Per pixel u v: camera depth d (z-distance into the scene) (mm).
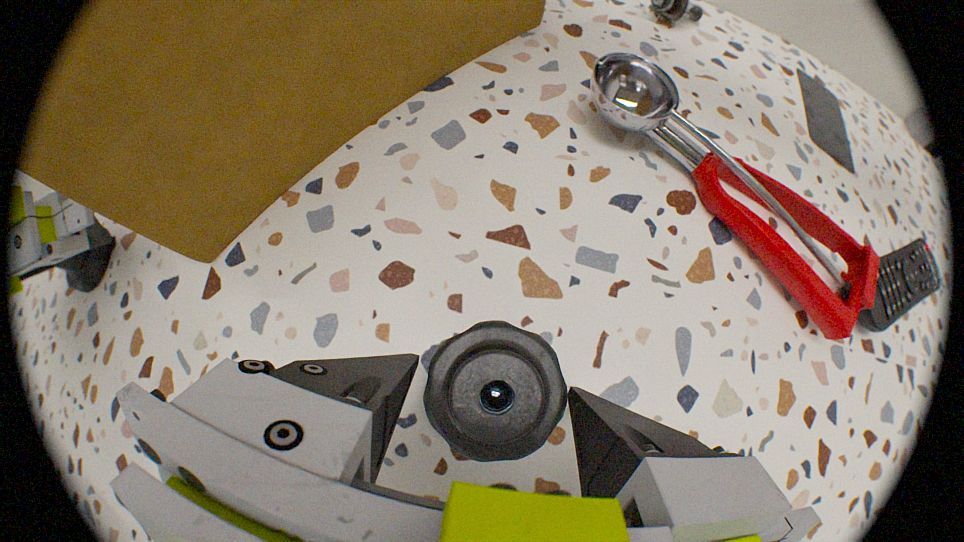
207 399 51
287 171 170
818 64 238
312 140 169
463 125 192
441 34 177
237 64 106
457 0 163
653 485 57
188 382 141
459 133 190
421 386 143
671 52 221
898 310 119
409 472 129
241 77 112
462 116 194
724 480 57
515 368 110
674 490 55
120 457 121
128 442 125
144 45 67
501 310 154
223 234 160
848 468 108
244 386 59
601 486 80
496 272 160
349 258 164
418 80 195
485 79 206
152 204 110
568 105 196
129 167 91
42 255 88
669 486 56
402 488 126
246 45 102
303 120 154
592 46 220
